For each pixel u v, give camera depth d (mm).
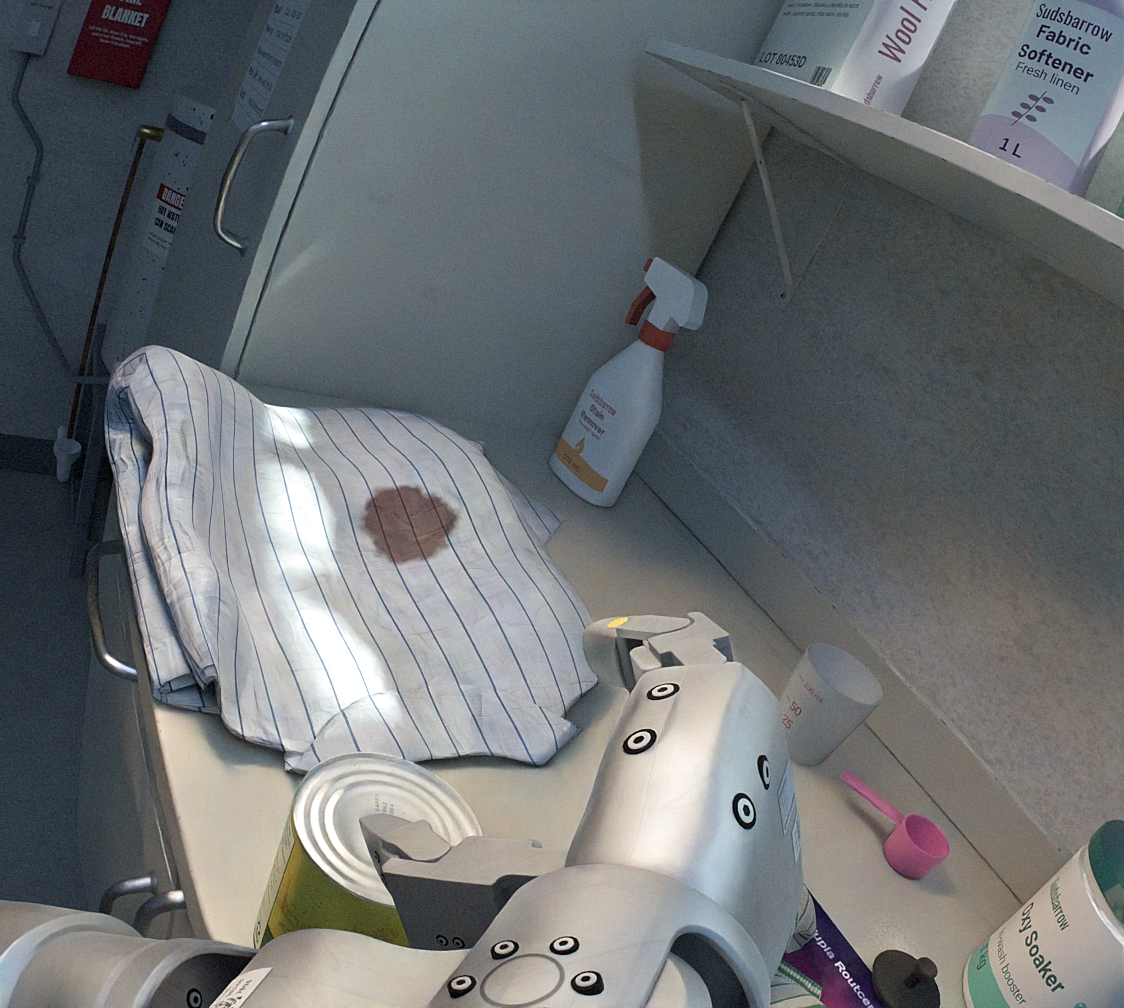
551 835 477
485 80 738
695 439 993
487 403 968
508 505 665
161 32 1470
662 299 844
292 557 567
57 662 1466
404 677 521
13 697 1337
